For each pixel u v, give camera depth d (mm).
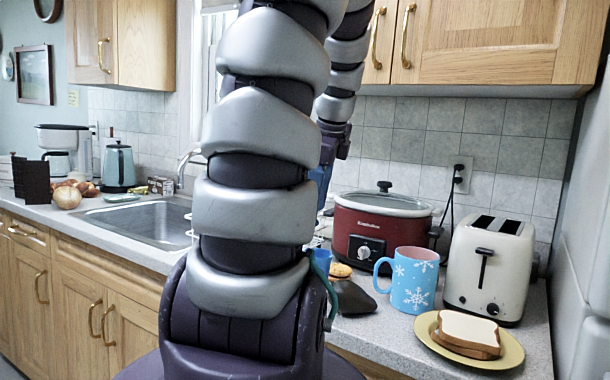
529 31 767
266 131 304
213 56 1759
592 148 709
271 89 316
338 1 335
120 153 1721
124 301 1184
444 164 1177
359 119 1315
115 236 1173
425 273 782
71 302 1380
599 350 501
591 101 830
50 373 1546
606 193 531
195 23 1715
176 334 333
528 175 1058
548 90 845
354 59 648
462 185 1150
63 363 1470
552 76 752
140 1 1599
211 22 1779
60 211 1413
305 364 311
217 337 324
